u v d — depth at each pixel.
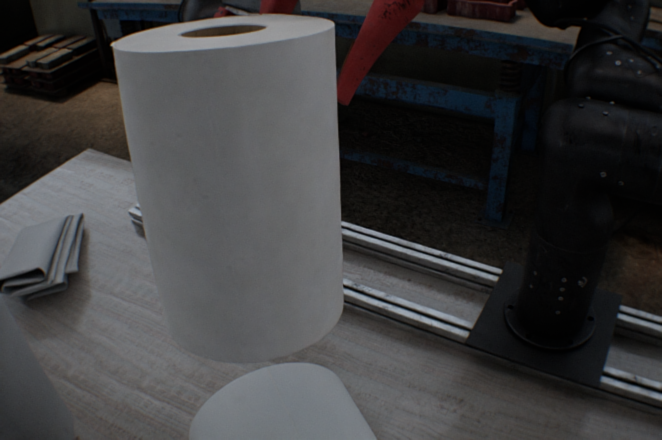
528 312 0.677
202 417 0.504
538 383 0.671
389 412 0.658
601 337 0.676
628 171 0.510
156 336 0.783
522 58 1.846
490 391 0.670
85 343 0.774
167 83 0.281
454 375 0.696
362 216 2.355
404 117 3.094
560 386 0.663
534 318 0.671
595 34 0.632
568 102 0.549
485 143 2.803
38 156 3.039
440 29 1.839
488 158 2.680
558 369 0.643
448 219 2.298
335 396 0.514
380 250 0.885
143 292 0.863
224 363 0.738
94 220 1.039
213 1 0.830
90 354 0.756
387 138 2.904
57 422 0.599
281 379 0.507
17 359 0.535
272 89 0.290
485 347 0.685
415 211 2.360
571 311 0.642
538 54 1.808
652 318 0.699
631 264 1.977
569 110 0.539
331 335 0.770
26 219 1.057
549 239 0.603
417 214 2.341
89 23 4.181
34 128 3.378
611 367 0.676
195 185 0.305
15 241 0.931
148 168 0.315
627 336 0.713
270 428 0.461
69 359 0.748
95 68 4.026
